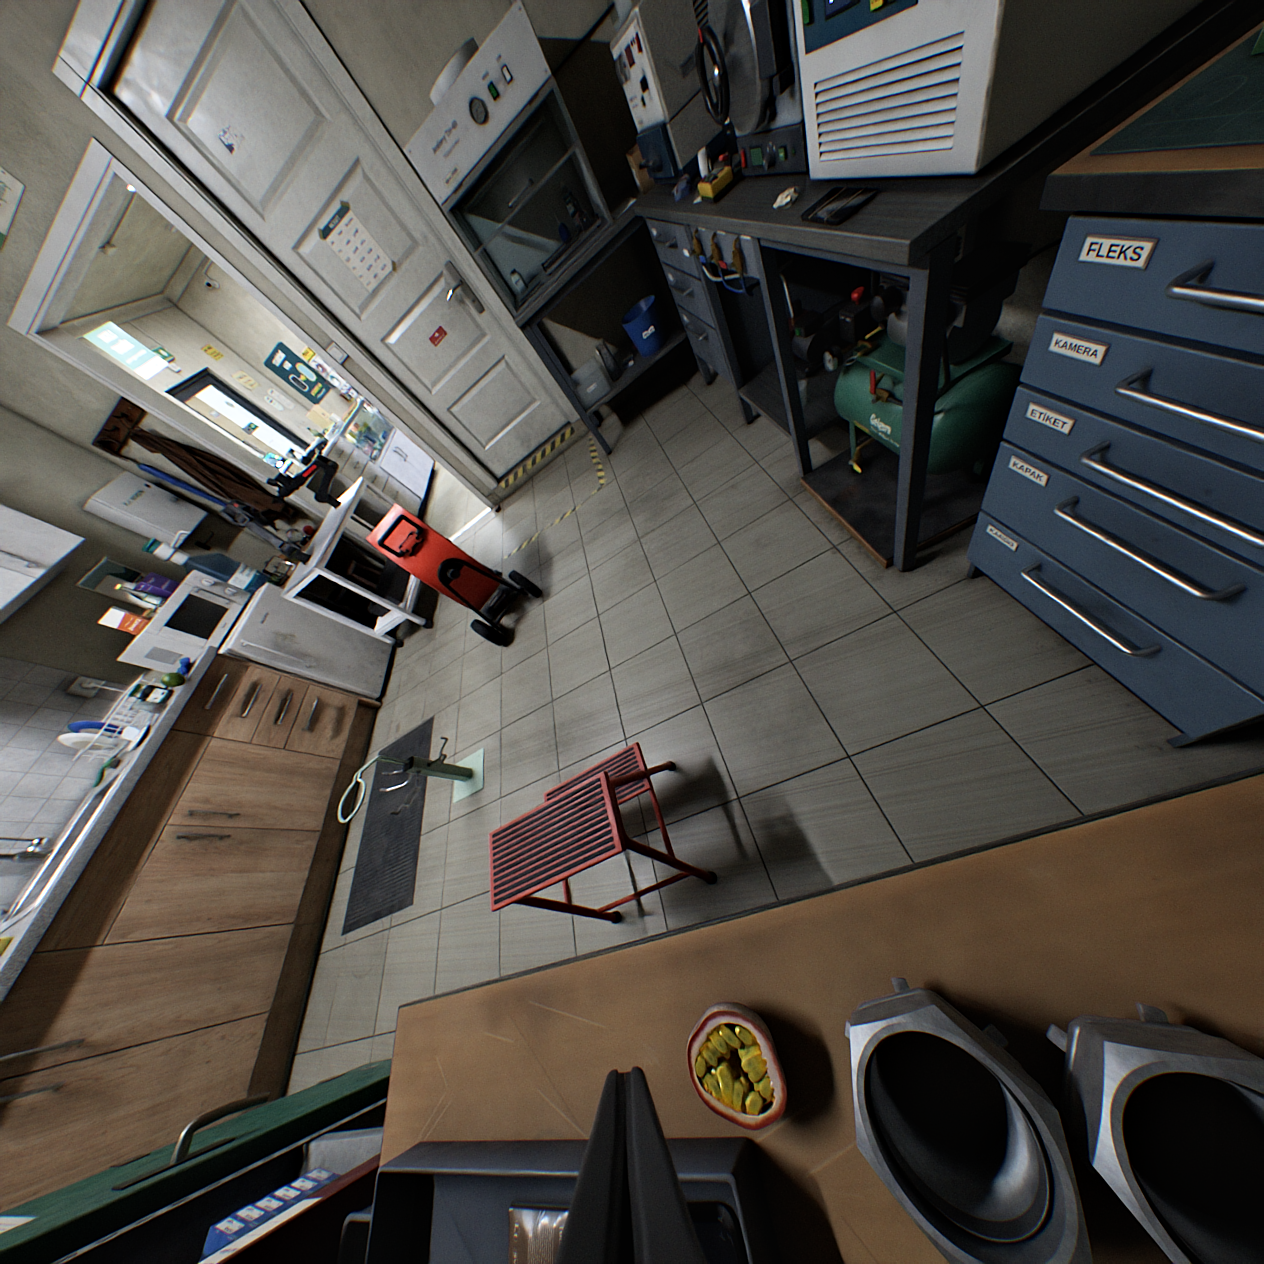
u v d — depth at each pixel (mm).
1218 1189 142
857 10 506
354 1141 686
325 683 2292
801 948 234
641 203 1563
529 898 870
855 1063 166
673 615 1536
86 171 1541
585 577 1977
